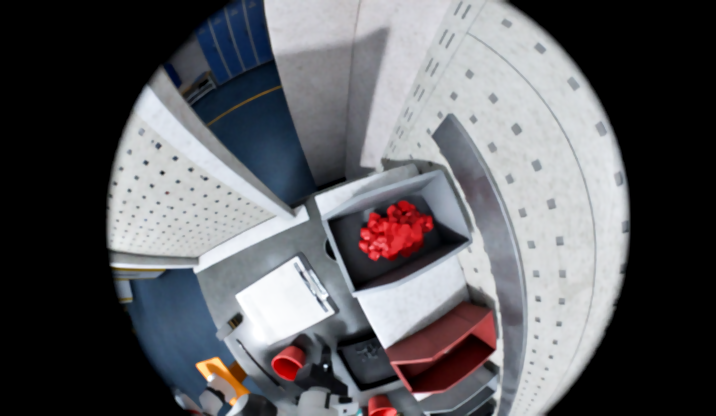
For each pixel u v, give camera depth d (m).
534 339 0.101
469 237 0.187
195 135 0.080
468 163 0.157
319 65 0.342
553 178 0.072
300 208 0.494
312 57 0.300
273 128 1.427
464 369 0.165
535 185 0.094
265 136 1.398
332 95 0.501
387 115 0.382
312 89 0.433
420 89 0.172
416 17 0.107
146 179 0.060
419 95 0.181
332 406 0.173
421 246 0.233
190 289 0.962
